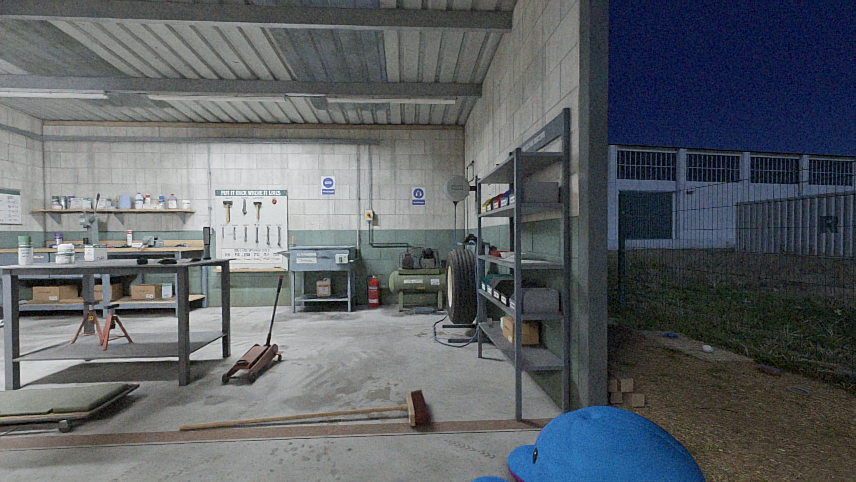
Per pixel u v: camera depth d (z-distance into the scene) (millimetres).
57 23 3141
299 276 5372
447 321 4327
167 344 2752
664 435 1134
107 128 5202
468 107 4860
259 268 5318
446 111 5050
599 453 1059
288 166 5338
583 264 1840
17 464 1660
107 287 4607
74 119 5188
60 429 1918
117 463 1654
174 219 5268
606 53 1780
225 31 3249
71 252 2646
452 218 5473
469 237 3704
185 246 4895
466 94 4221
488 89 3889
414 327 4052
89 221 4750
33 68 3845
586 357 1818
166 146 5246
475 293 3383
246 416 2068
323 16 2951
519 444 1772
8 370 2446
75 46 3464
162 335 3008
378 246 5424
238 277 5328
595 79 1779
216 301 5317
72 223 5199
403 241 5441
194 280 5298
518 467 1502
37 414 1961
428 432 1884
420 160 5434
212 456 1696
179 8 2894
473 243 3589
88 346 2723
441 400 2248
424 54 3655
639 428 1122
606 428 1118
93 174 5203
